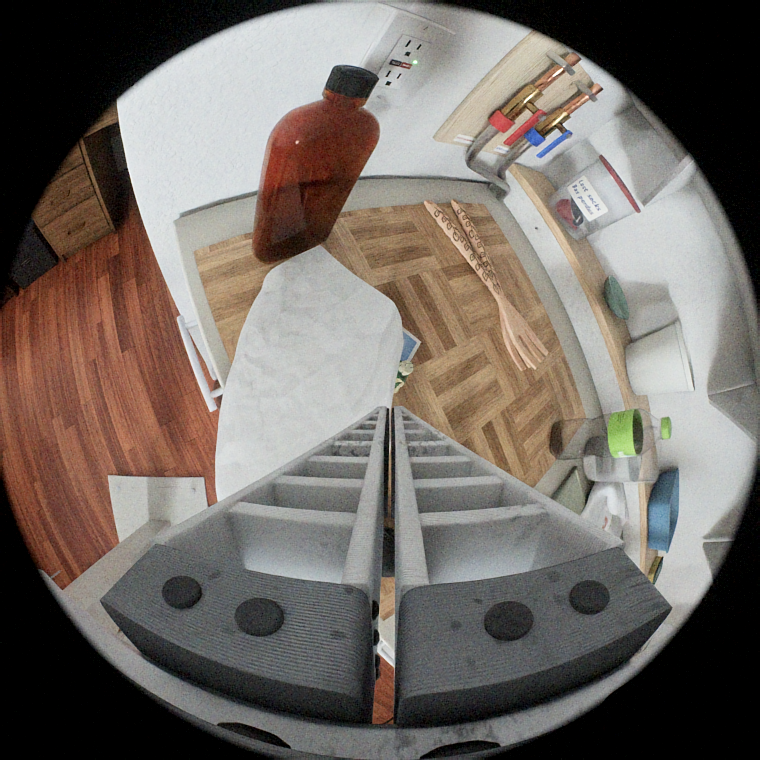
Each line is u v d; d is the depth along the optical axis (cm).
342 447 7.2
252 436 20.3
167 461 90.7
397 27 9.9
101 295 85.1
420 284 35.9
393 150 32.8
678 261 33.5
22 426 56.1
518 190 46.8
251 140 21.0
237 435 20.8
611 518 48.9
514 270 45.5
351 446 7.2
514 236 48.7
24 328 60.3
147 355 93.4
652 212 33.7
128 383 88.1
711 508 35.5
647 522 45.5
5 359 52.0
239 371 22.3
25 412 58.2
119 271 89.9
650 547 44.8
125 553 47.8
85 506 68.6
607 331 44.3
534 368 38.9
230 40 7.8
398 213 37.1
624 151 30.8
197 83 10.6
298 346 21.5
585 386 49.5
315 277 24.9
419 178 42.9
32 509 50.9
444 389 34.3
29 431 58.4
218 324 25.4
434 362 34.4
